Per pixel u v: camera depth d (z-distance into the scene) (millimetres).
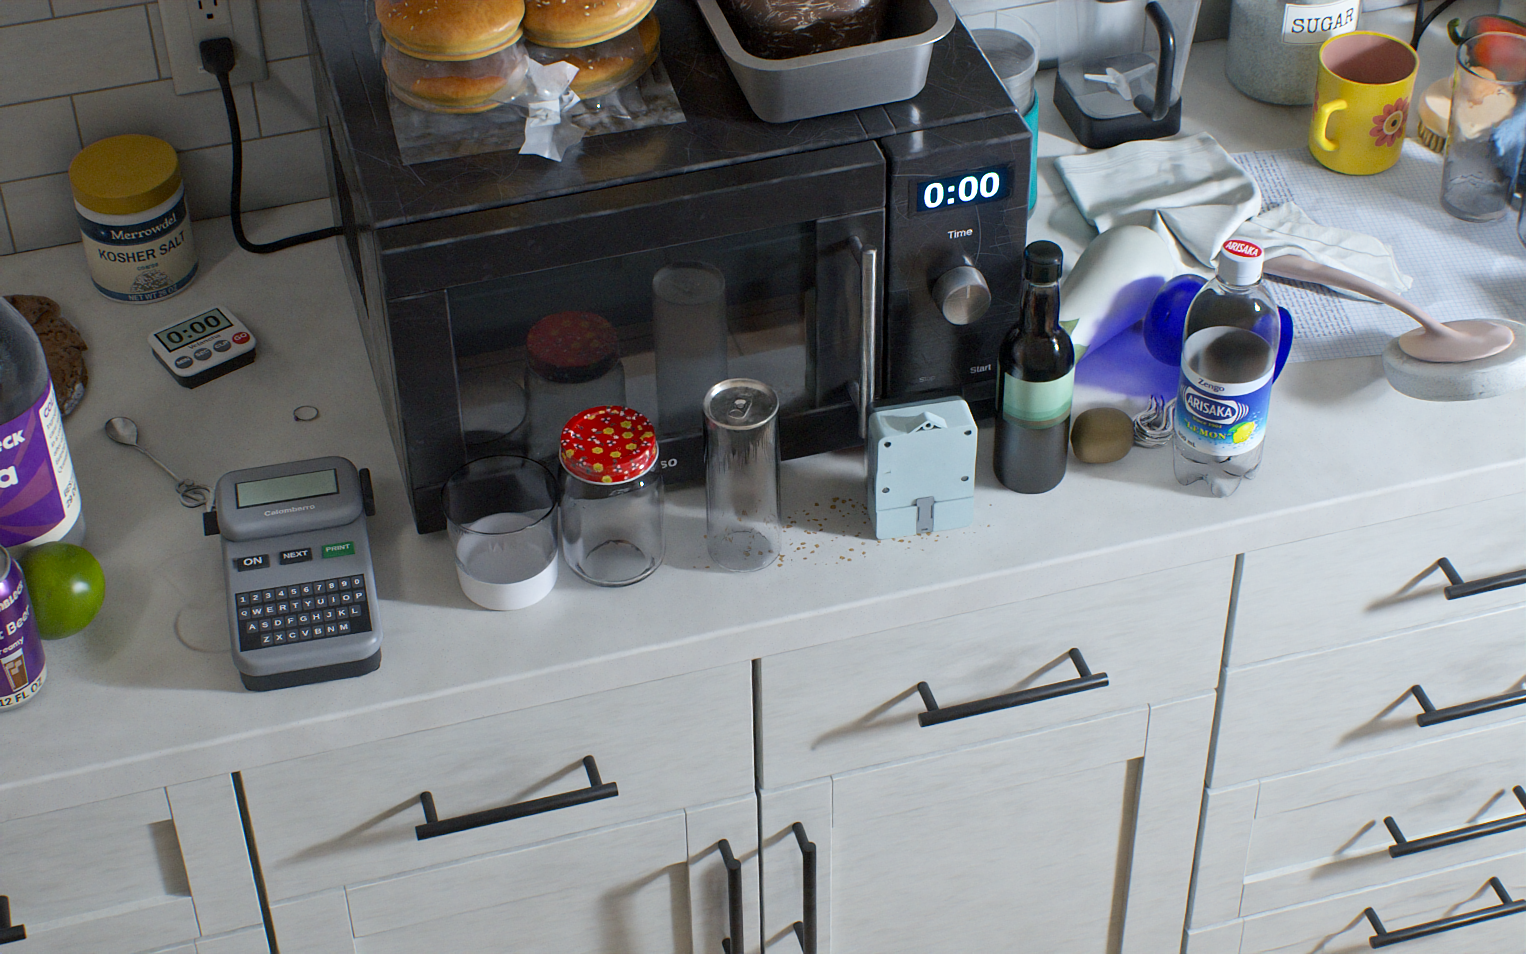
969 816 2278
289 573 2020
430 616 2034
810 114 1995
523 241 1924
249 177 2396
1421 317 2178
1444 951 2616
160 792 1986
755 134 1990
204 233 2399
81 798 1944
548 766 2083
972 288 2040
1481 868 2526
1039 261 1983
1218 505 2107
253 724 1955
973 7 2492
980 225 2031
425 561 2079
